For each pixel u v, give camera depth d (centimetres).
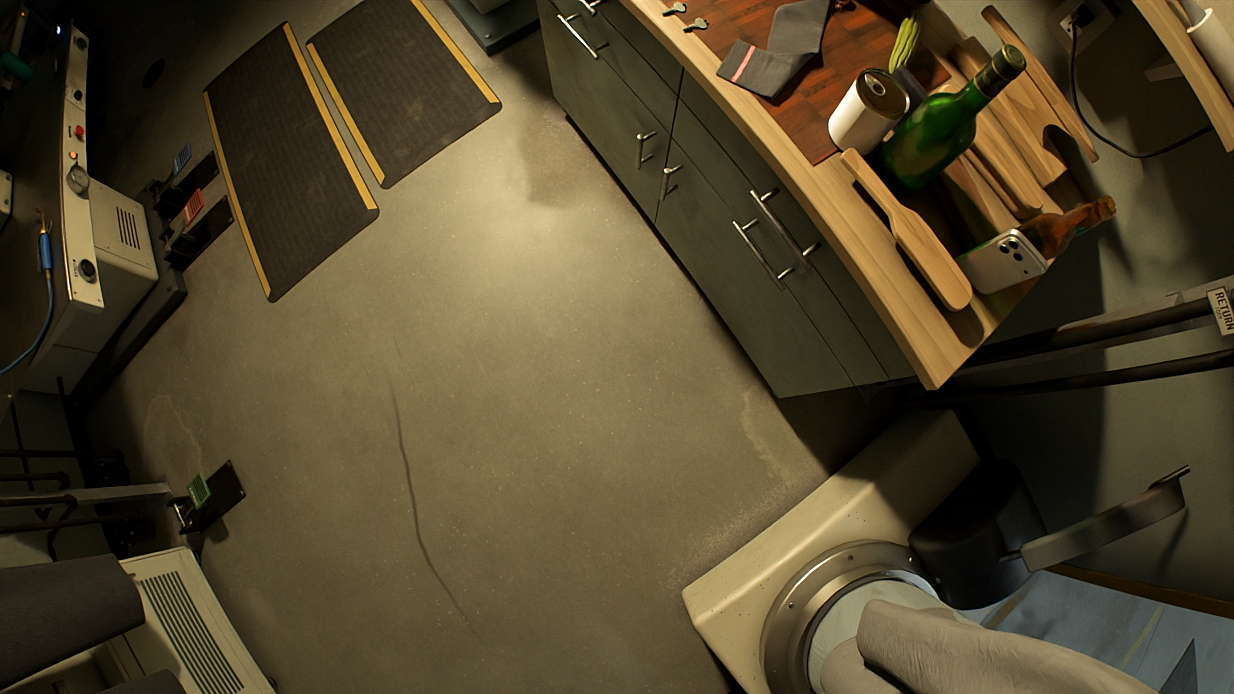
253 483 143.7
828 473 147.4
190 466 143.5
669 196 121.7
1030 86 60.8
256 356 149.8
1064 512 114.4
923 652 50.7
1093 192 66.2
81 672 66.6
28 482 90.9
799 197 68.3
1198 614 134.4
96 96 168.3
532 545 143.5
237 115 162.3
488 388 149.8
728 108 69.6
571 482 146.3
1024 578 92.2
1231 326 29.7
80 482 128.0
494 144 160.9
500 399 149.4
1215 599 57.3
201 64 168.3
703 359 151.8
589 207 158.0
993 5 62.9
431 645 137.9
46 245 72.9
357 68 164.5
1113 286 71.2
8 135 81.1
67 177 81.3
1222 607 54.4
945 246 66.0
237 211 156.7
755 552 129.5
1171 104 41.9
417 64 164.5
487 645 138.5
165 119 164.2
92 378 139.9
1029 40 61.0
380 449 146.6
